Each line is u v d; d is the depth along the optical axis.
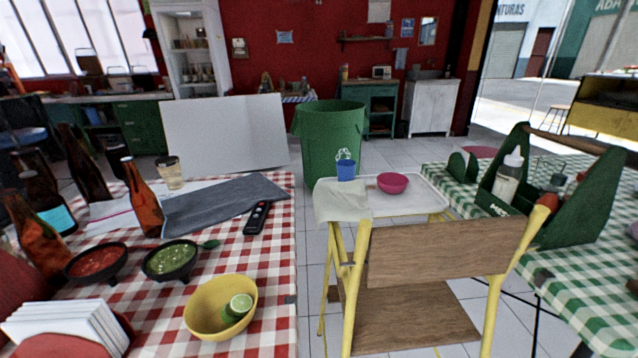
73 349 0.363
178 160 0.896
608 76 2.903
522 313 1.226
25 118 1.741
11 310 0.439
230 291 0.498
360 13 3.310
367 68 3.628
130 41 3.270
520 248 0.439
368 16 3.334
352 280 0.448
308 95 3.057
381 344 0.566
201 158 2.443
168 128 2.344
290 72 3.555
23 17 3.032
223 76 3.107
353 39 3.264
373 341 0.573
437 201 0.771
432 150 3.310
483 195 0.750
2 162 1.993
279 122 2.618
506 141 0.703
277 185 0.936
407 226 0.395
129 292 0.521
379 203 0.770
